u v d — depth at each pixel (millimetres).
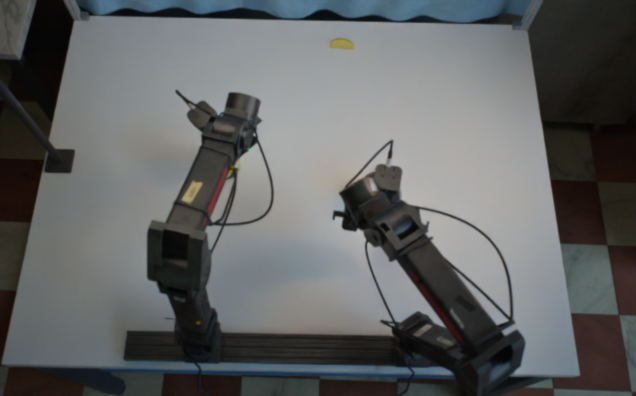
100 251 1386
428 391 2010
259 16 1793
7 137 2363
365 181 1004
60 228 1407
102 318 1326
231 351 1282
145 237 1401
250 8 1663
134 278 1362
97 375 1723
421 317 1158
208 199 956
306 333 1320
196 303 1024
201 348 1199
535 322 1336
